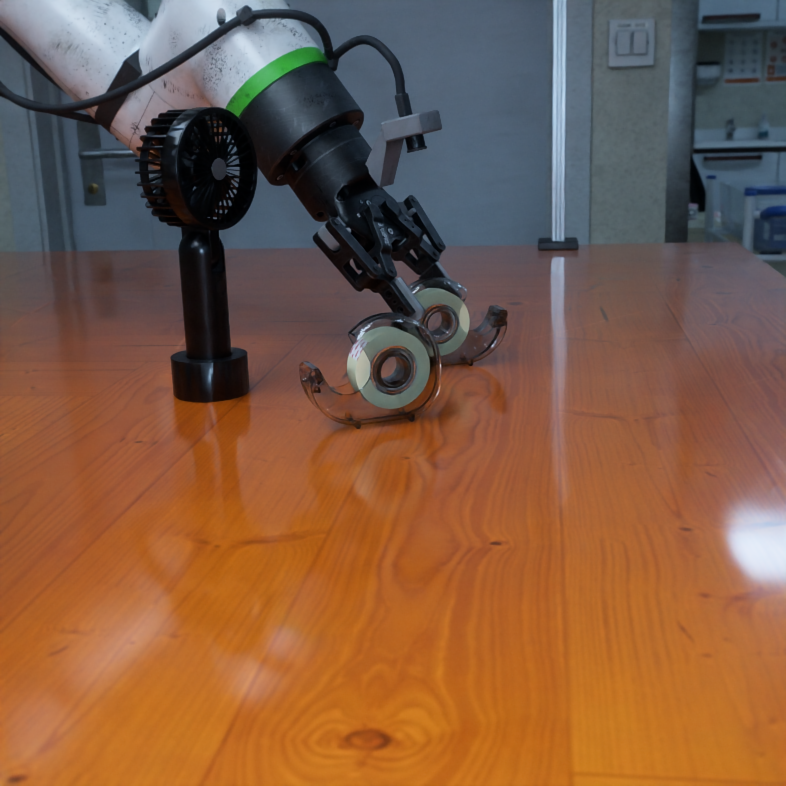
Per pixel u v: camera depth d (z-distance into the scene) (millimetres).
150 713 411
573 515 595
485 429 757
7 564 553
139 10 2295
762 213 2237
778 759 371
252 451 724
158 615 491
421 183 2312
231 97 911
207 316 846
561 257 1584
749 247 2281
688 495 619
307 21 889
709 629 463
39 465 709
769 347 977
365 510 612
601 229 2186
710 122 6559
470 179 2297
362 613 487
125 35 999
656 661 438
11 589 523
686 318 1117
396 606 493
